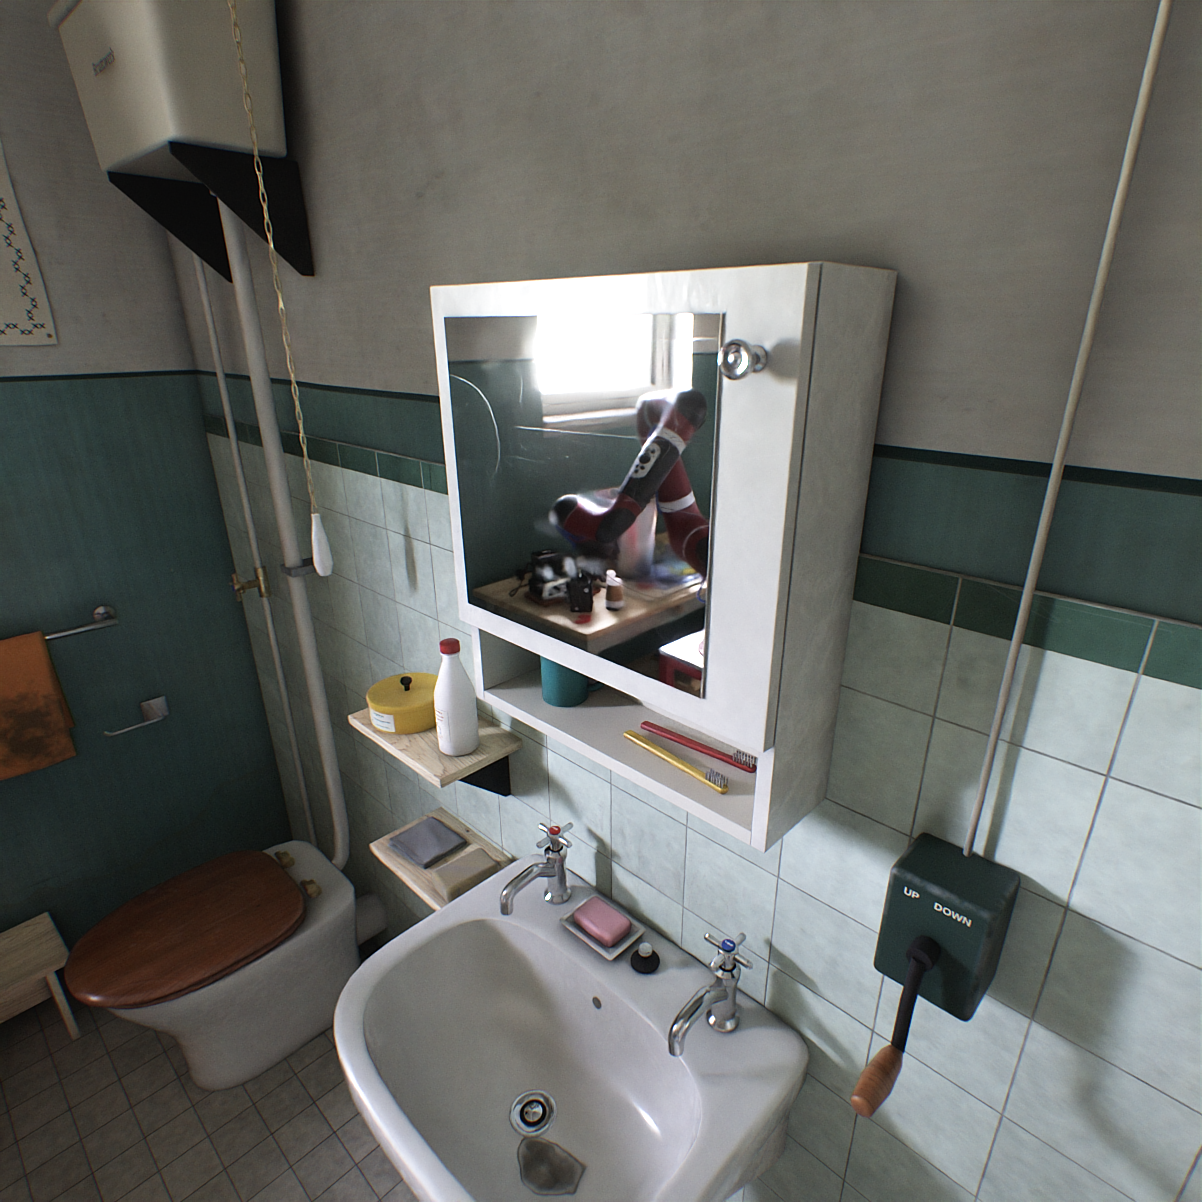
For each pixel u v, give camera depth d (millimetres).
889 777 772
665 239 784
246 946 1560
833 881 865
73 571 1777
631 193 798
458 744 1192
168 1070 1764
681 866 1054
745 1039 963
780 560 613
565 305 701
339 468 1445
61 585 1767
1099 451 567
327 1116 1662
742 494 621
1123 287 529
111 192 1640
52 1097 1701
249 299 1374
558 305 707
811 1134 1022
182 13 1031
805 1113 1018
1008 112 547
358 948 1905
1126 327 534
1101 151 516
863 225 640
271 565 1854
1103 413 558
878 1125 927
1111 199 520
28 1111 1670
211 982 1514
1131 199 512
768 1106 880
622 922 1108
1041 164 542
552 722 962
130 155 1214
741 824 765
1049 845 674
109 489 1787
